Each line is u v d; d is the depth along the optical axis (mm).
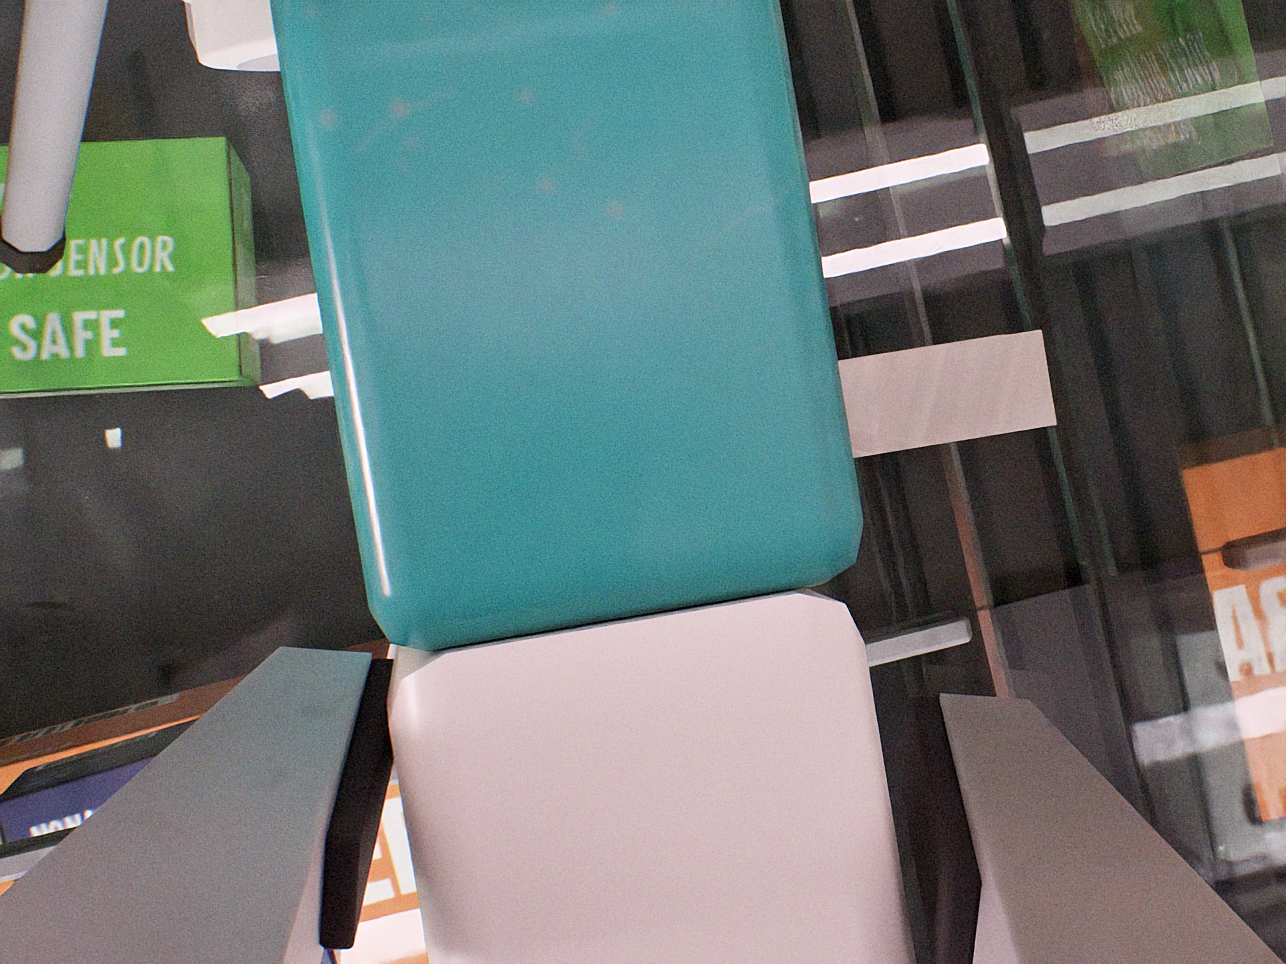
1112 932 185
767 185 198
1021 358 220
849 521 199
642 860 196
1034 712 225
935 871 203
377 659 222
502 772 195
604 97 196
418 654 206
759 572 198
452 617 195
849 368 218
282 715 207
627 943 196
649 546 196
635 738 196
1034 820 202
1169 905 190
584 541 196
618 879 196
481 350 195
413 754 195
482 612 195
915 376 218
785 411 198
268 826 187
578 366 196
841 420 200
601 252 196
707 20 197
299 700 211
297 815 190
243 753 199
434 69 194
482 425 195
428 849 195
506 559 195
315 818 189
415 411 194
